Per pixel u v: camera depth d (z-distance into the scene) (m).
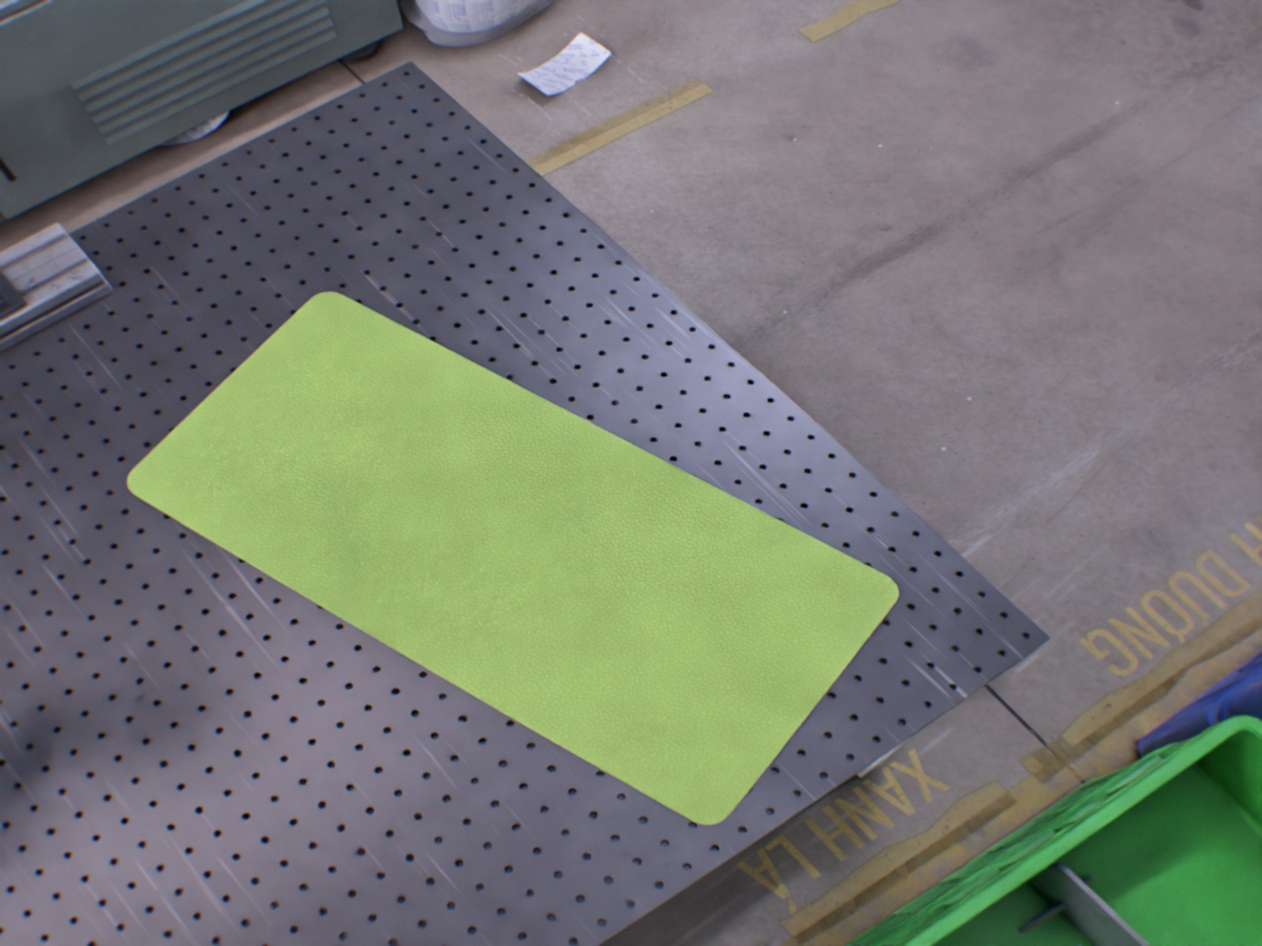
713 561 1.113
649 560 1.114
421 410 1.177
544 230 1.261
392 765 1.046
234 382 1.192
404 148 1.306
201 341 1.215
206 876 1.017
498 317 1.221
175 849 1.019
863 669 1.075
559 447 1.160
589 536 1.124
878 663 1.077
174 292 1.239
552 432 1.166
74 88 1.939
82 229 1.272
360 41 2.217
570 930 0.990
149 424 1.179
